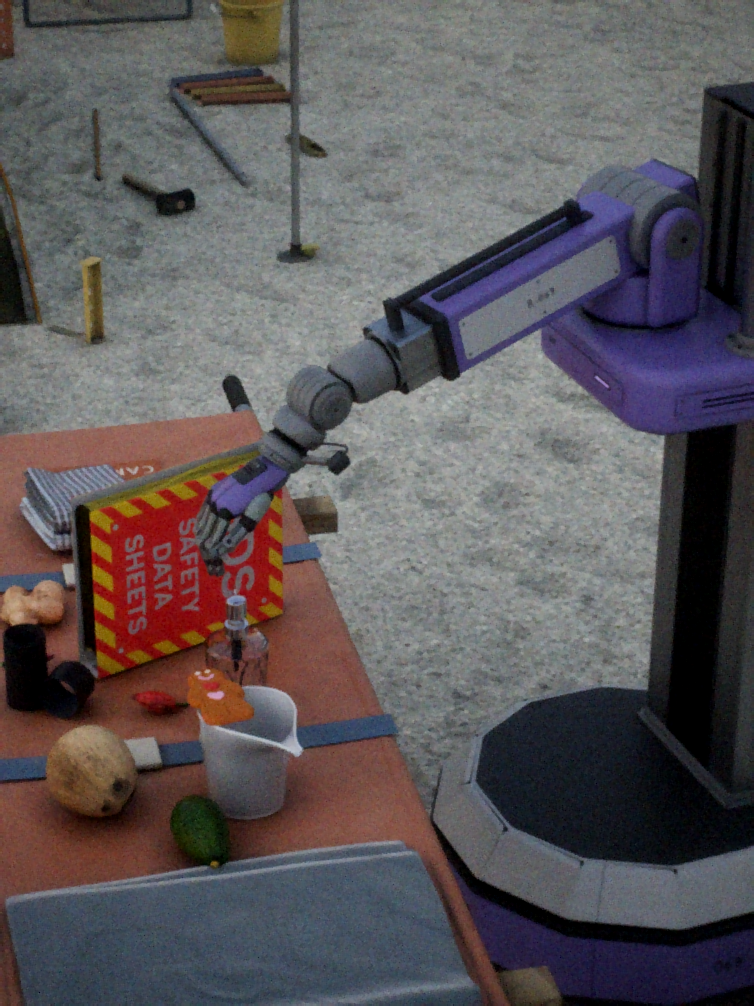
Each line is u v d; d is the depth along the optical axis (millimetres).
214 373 5574
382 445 5237
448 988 2682
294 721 2982
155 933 2804
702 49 7919
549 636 4509
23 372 5573
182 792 3101
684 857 3451
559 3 8407
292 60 5987
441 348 3079
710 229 3347
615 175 3235
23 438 4035
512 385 5523
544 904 3448
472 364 3114
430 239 6353
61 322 5835
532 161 6913
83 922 2818
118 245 6301
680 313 3223
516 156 6952
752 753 3542
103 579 3279
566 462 5168
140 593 3328
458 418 5363
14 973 2760
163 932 2805
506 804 3568
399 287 6052
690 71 7700
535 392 5489
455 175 6803
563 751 3696
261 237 6359
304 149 6965
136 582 3316
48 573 3612
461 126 7193
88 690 3257
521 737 3731
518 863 3487
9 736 3208
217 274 6123
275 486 3036
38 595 3475
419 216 6506
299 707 3282
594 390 3223
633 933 3416
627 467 5148
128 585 3310
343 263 6194
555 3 8407
